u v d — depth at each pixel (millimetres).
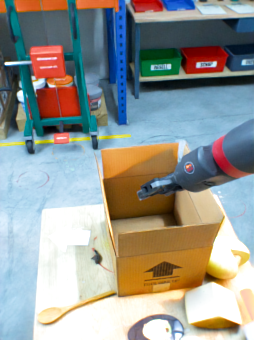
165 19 3181
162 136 3211
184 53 3694
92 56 3972
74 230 1256
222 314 919
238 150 539
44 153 3037
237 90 3894
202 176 584
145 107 3632
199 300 975
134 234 819
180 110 3572
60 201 2572
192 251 925
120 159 1097
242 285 1076
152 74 3692
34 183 2733
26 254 2207
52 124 3112
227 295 990
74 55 2686
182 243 885
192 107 3616
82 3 2570
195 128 3306
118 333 967
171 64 3630
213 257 1045
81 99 2964
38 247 2248
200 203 981
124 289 1021
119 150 1076
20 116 3264
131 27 3721
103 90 3948
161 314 999
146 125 3361
